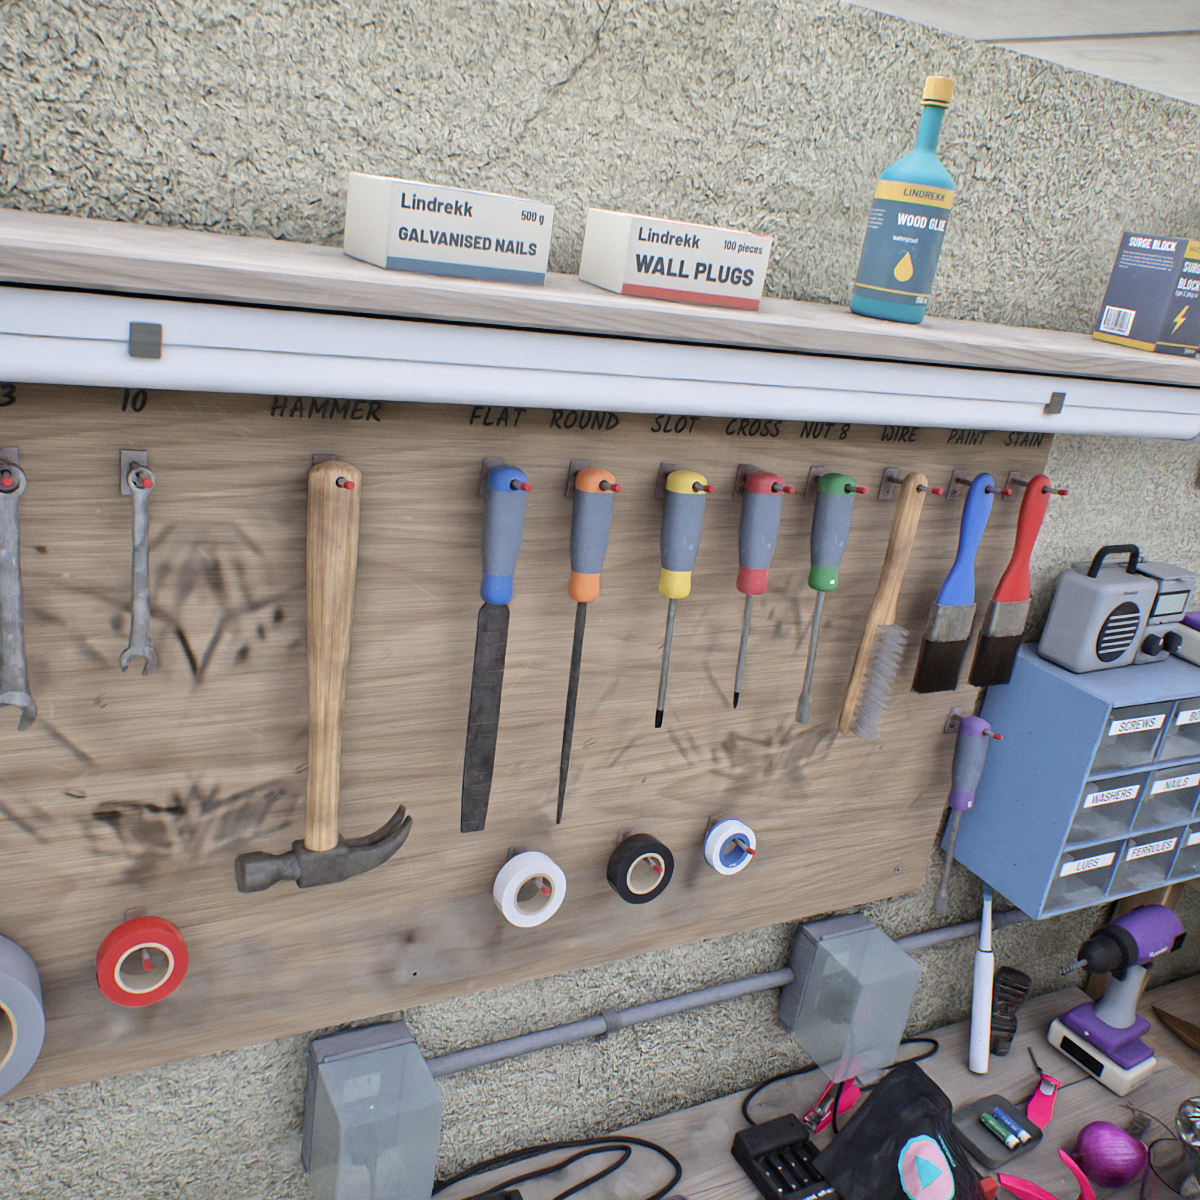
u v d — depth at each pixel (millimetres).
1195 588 1425
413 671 875
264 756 841
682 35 828
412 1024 1069
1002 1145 1318
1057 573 1280
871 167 949
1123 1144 1275
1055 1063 1472
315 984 944
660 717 941
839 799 1181
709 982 1258
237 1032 925
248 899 882
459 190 665
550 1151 1236
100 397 694
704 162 874
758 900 1180
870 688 1078
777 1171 1213
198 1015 900
